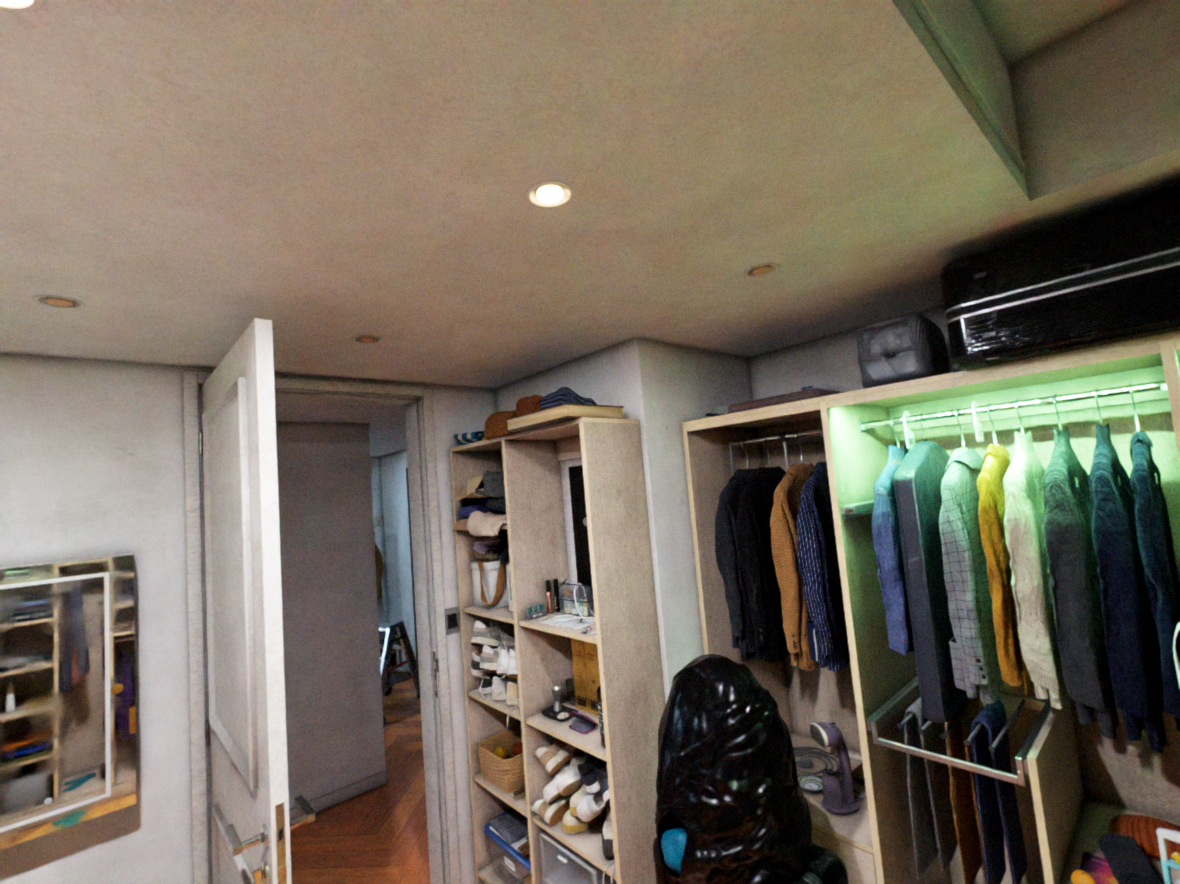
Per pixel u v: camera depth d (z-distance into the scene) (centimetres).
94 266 120.4
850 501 184.1
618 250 134.0
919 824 173.7
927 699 159.7
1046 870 138.7
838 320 213.5
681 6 66.6
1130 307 121.1
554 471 248.8
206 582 188.6
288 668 329.9
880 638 187.1
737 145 95.4
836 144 97.5
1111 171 115.2
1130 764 167.5
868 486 195.5
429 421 264.8
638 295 166.9
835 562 202.3
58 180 89.9
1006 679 149.8
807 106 86.7
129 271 124.1
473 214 111.4
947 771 185.3
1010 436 189.3
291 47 67.9
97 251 114.0
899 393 163.7
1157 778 163.2
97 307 142.8
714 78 79.0
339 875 272.2
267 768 131.9
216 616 181.7
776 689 246.2
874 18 70.7
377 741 358.8
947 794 182.1
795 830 150.5
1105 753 171.7
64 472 178.5
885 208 123.3
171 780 187.2
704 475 229.2
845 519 179.2
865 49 75.8
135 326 158.7
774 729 154.9
